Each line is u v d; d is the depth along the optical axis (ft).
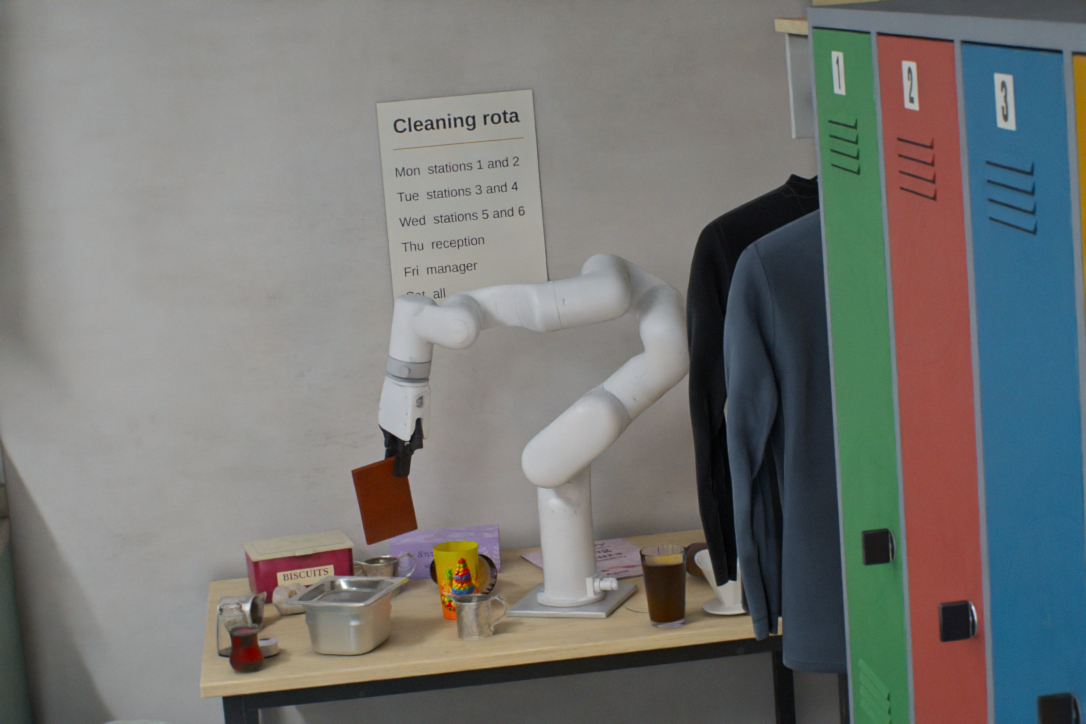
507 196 15.078
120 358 14.970
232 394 15.084
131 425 15.042
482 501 15.368
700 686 15.722
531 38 14.954
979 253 6.865
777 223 11.243
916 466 7.838
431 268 15.093
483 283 15.145
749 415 10.376
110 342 14.948
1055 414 6.295
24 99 14.660
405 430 13.449
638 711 15.700
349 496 15.267
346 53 14.840
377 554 15.344
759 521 10.497
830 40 8.458
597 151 15.109
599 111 15.072
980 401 7.014
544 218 15.136
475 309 13.418
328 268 15.031
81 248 14.839
